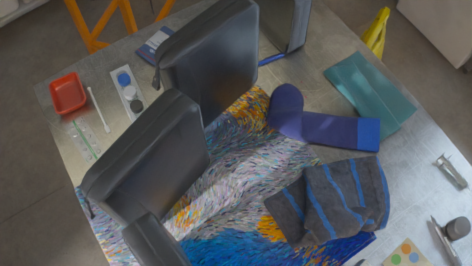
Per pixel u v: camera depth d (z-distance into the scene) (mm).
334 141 772
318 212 670
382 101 812
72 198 1551
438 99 1759
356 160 756
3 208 1525
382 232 698
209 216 714
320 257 679
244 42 681
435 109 1734
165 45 572
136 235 454
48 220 1507
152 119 520
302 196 726
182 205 724
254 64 765
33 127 1700
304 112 798
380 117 795
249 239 695
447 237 688
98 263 1435
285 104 808
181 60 570
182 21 924
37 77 1824
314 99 826
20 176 1592
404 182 741
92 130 795
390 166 757
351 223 653
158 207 657
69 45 1910
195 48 578
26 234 1478
